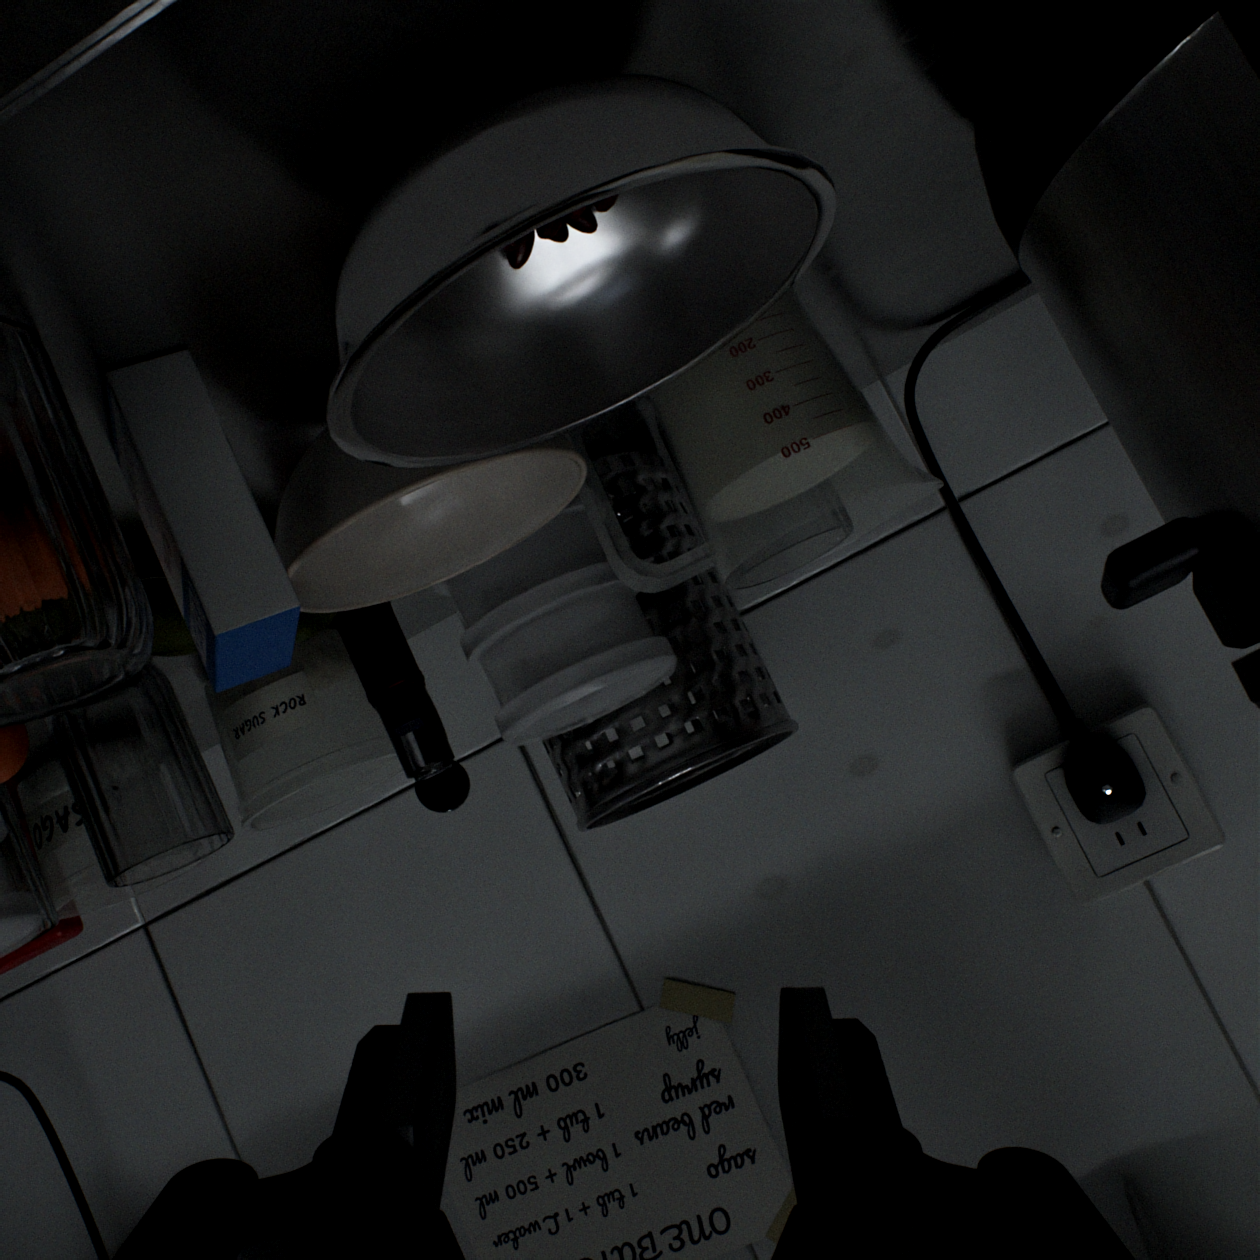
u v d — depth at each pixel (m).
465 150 0.379
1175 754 0.800
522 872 0.937
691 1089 0.899
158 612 0.635
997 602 0.863
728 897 0.898
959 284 0.774
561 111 0.378
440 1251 0.172
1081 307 0.523
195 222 0.416
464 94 0.415
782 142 0.530
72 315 0.432
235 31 0.350
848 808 0.879
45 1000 1.037
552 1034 0.927
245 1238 0.187
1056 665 0.848
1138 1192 0.825
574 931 0.926
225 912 0.998
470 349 0.497
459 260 0.362
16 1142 1.039
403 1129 0.204
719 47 0.451
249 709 0.808
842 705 0.883
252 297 0.468
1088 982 0.837
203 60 0.354
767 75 0.480
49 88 0.340
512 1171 0.930
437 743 0.766
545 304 0.504
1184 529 0.500
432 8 0.374
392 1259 0.171
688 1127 0.898
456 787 0.793
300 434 0.583
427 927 0.955
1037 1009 0.844
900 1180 0.191
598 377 0.510
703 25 0.436
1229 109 0.436
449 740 0.957
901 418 0.883
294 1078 0.978
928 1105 0.859
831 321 0.739
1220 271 0.453
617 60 0.433
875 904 0.873
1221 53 0.434
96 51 0.336
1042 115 0.494
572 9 0.400
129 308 0.442
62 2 0.337
